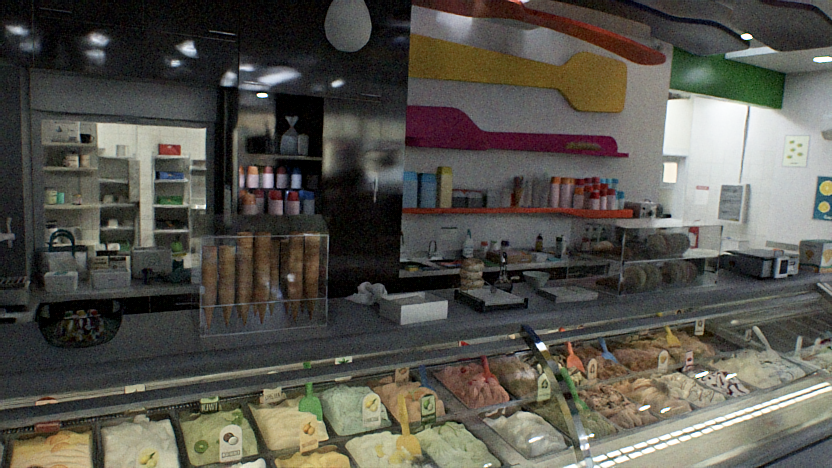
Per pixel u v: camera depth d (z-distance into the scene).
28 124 3.400
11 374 1.270
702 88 6.796
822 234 7.316
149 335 1.588
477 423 2.246
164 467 1.791
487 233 5.473
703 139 8.763
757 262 2.916
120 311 3.430
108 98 3.635
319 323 1.791
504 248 5.411
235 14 3.510
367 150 4.079
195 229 8.953
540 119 5.610
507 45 5.294
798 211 7.569
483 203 5.209
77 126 5.098
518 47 5.360
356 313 1.928
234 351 1.512
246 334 1.645
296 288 1.748
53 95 3.481
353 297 2.059
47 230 5.059
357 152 4.043
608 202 5.754
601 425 2.262
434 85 4.966
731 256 3.041
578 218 6.052
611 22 5.575
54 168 4.994
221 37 3.488
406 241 5.038
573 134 5.855
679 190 9.060
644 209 5.972
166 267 3.817
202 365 1.463
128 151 8.744
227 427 1.787
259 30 3.595
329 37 2.058
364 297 2.053
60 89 3.496
